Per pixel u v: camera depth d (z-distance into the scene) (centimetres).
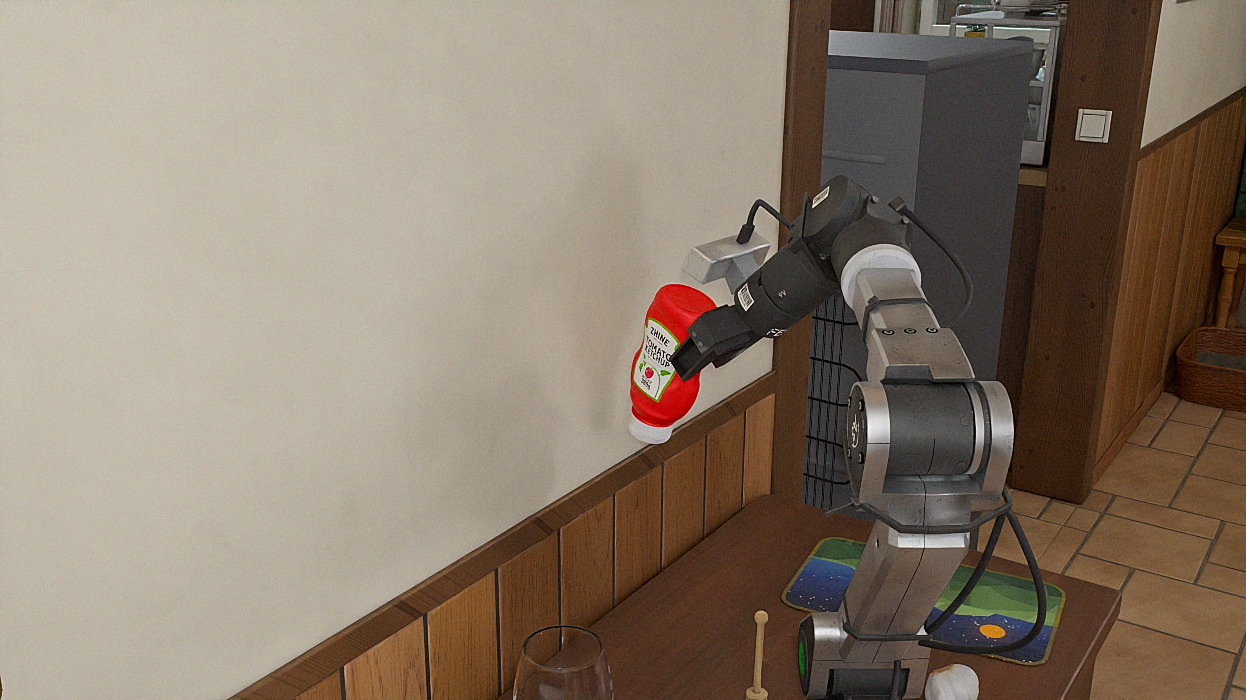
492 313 107.6
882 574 81.0
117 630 80.9
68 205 72.4
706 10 128.3
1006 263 232.3
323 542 95.3
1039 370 340.0
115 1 72.5
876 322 83.6
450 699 112.2
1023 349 352.4
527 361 113.3
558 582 124.1
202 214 80.3
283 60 83.5
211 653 88.0
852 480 79.2
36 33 68.9
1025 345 351.8
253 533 89.1
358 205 91.7
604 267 121.2
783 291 101.7
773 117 145.6
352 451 96.1
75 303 73.9
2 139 68.4
